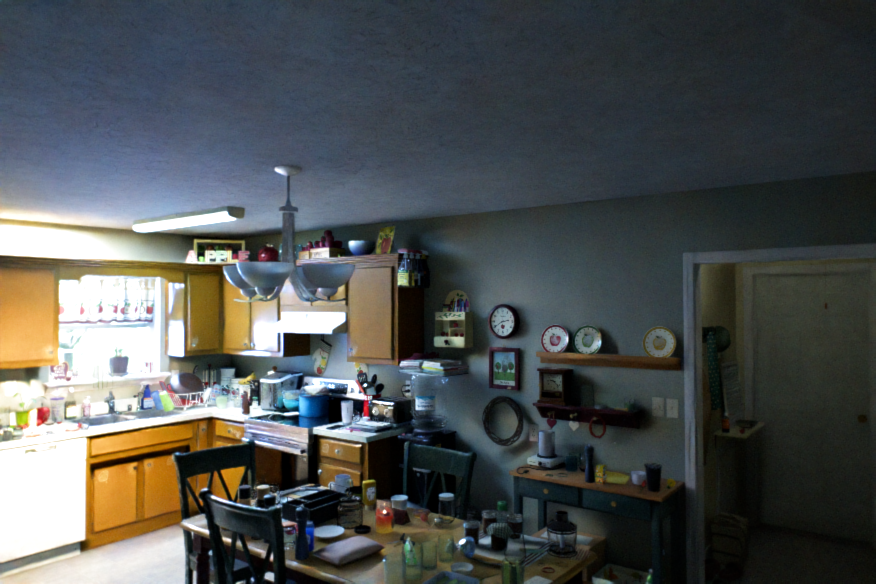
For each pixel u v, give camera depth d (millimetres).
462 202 4247
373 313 4895
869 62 1801
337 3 1436
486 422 4639
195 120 2340
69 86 1972
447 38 1627
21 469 4421
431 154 2884
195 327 5827
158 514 5296
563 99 2116
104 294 5530
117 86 1974
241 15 1493
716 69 1850
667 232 3901
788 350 5276
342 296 5097
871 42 1663
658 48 1696
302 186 3651
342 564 2623
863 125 2441
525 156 2931
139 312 5813
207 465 3754
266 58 1754
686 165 3135
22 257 4714
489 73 1875
